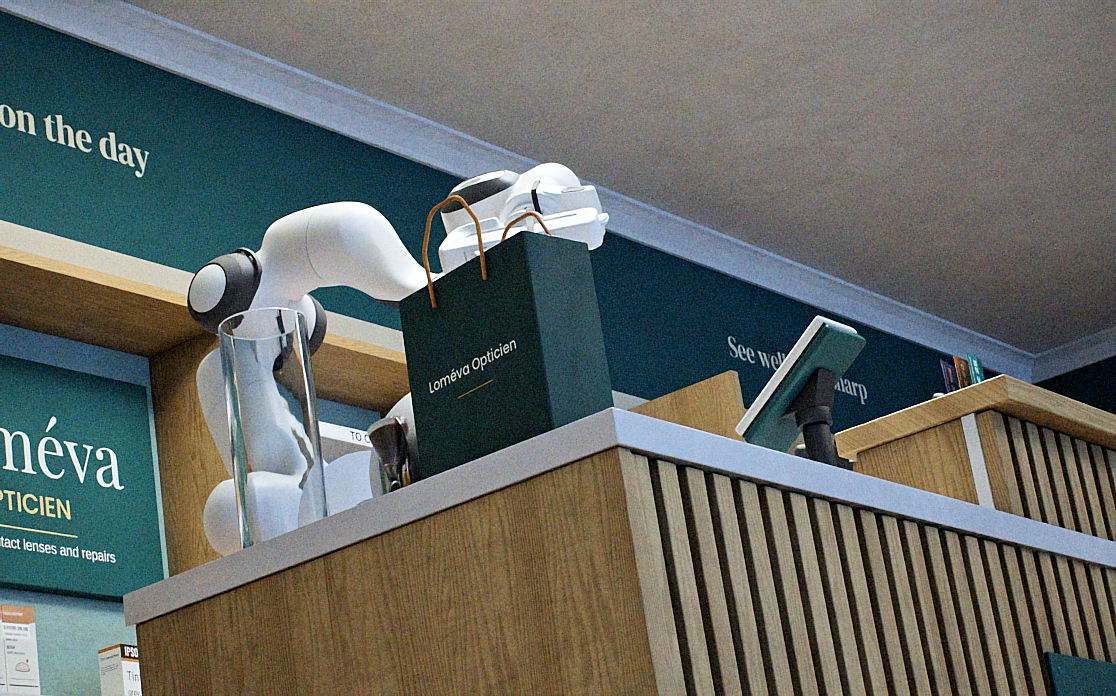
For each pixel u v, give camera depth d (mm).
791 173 6372
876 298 7378
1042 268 7390
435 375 2404
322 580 2333
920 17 5600
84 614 4405
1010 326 7882
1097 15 5735
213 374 3218
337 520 2328
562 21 5345
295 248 3197
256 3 5056
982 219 6911
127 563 4492
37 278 4296
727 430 5768
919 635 2507
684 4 5357
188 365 4684
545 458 2182
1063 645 2764
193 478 4618
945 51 5797
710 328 6637
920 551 2551
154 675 2455
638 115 5879
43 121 4766
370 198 5561
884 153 6339
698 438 2245
